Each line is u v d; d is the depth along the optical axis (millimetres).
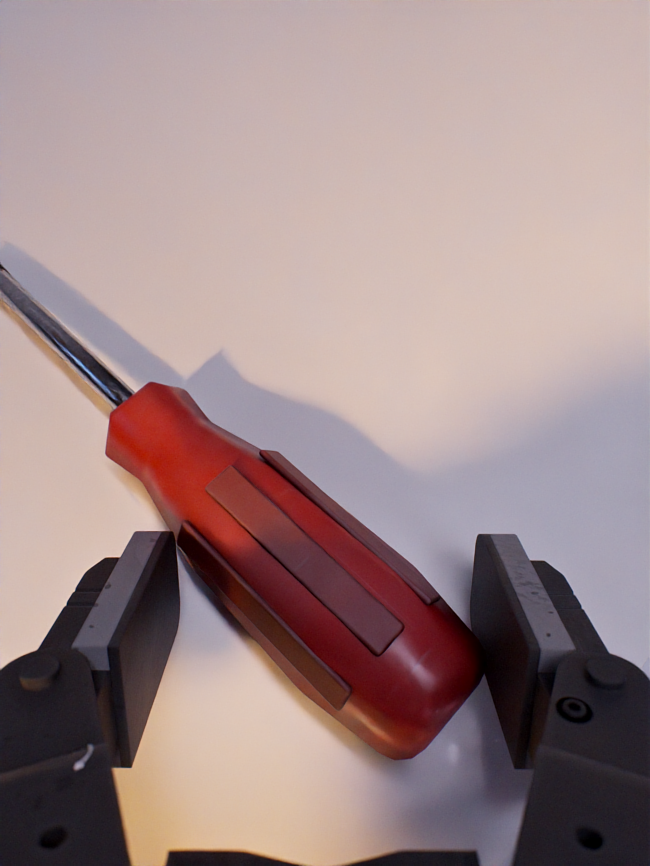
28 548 153
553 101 213
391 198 196
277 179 200
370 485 158
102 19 233
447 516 155
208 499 130
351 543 123
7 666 92
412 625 116
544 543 152
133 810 130
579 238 189
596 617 145
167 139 208
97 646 98
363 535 128
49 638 106
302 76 219
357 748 134
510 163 201
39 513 156
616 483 158
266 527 124
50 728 82
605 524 154
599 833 64
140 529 154
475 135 207
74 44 227
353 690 115
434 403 167
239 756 134
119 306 181
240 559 124
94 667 99
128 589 111
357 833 128
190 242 190
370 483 159
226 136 208
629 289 181
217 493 128
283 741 135
